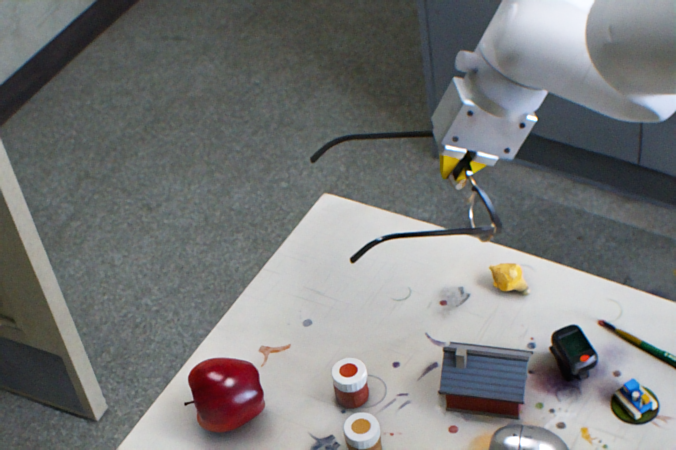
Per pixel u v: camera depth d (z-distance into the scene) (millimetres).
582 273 1243
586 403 1138
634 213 2530
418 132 1120
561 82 901
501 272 1228
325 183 2777
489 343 1209
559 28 876
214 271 2664
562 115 2430
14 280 2179
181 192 2857
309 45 3148
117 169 2963
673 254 2434
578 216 2556
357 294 1286
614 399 1130
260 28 3246
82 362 2336
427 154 2775
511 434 1062
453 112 1045
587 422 1124
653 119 876
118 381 2516
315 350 1249
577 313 1210
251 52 3177
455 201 2657
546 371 1172
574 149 2565
